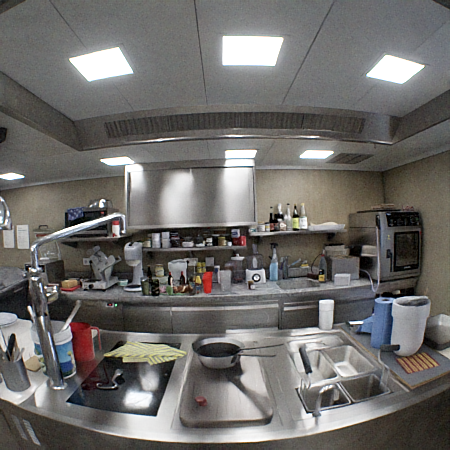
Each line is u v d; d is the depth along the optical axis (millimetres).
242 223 2945
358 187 3367
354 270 2887
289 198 3353
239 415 796
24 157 2091
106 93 1568
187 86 1616
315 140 2277
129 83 1487
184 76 1482
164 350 1355
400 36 917
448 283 2086
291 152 2719
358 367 1184
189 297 2581
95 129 2020
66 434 707
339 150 2585
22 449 714
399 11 739
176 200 2936
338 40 1070
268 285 2960
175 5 847
